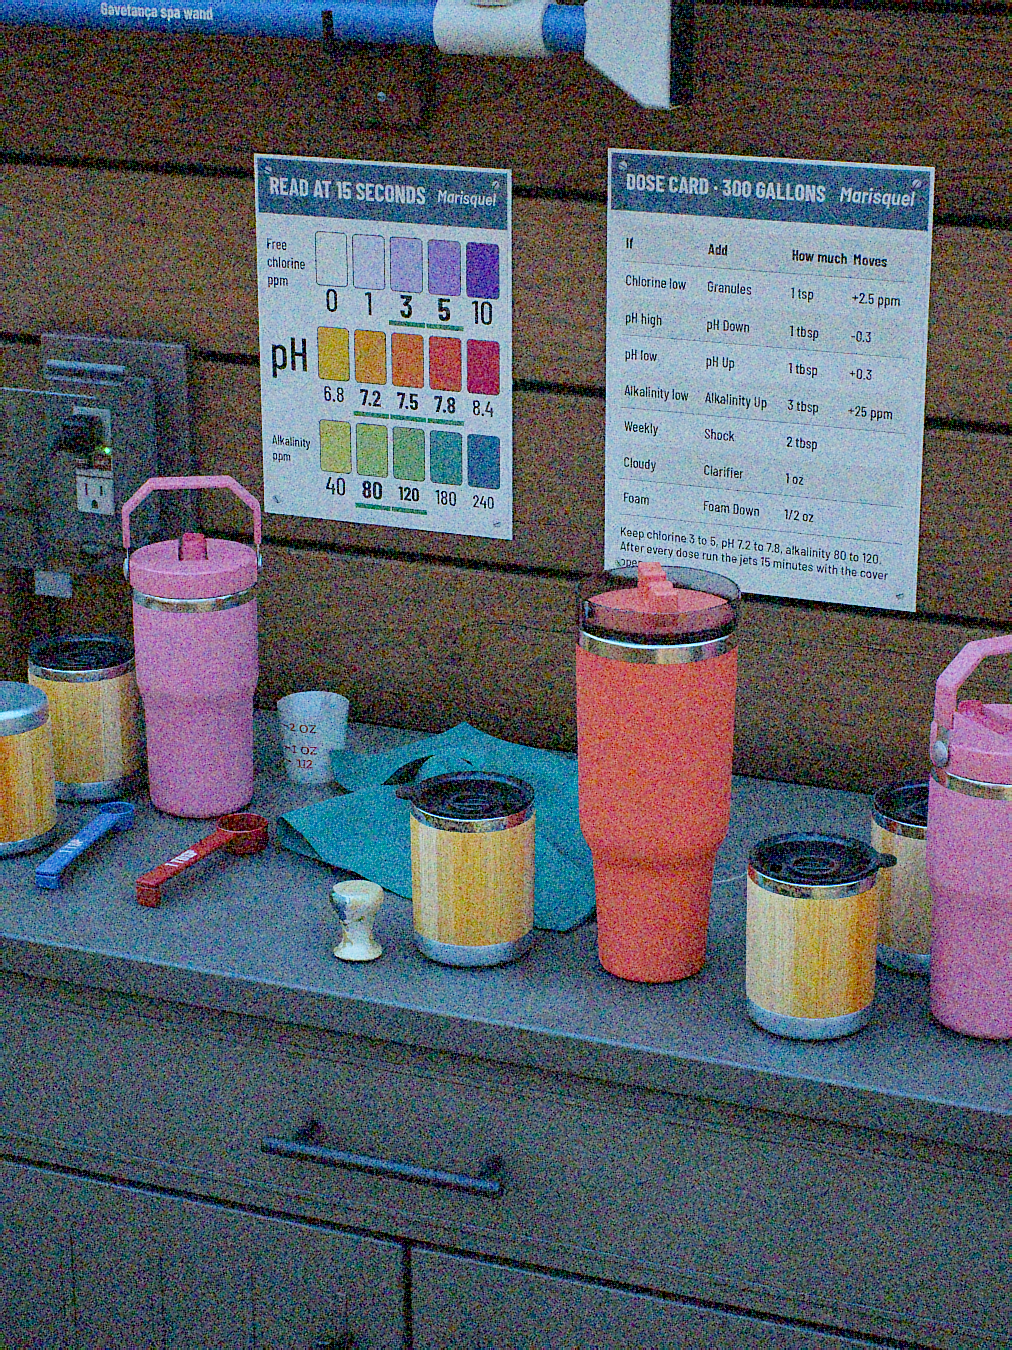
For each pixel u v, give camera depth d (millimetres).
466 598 2273
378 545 2289
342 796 2101
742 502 2158
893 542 2123
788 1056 1763
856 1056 1763
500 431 2217
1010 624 2187
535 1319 1885
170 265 2286
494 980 1867
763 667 2194
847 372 2098
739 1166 1793
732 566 2177
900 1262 1770
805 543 2149
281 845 2083
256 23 2110
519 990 1852
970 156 2020
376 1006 1842
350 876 2029
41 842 2072
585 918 1949
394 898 1992
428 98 2158
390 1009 1838
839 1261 1786
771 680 2195
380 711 2333
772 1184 1788
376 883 1901
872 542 2129
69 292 2328
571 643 2250
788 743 2205
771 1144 1779
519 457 2220
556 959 1897
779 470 2140
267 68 2204
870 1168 1758
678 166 2100
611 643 1778
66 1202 2006
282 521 2316
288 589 2332
